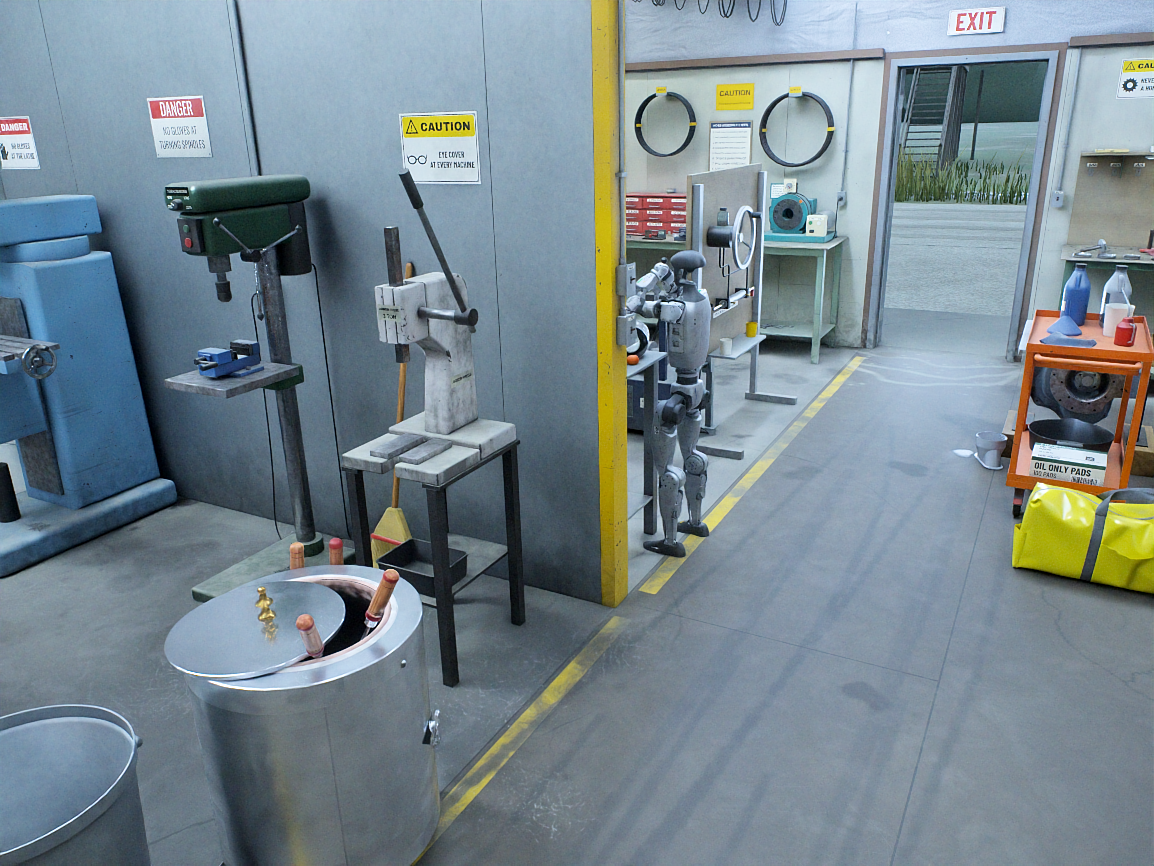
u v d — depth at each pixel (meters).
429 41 3.136
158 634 3.421
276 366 3.505
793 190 6.827
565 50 2.902
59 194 4.412
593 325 3.168
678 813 2.471
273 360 3.604
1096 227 6.237
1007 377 6.389
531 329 3.301
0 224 3.837
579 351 3.230
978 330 7.781
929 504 4.365
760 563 3.836
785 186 6.847
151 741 2.822
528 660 3.191
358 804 2.035
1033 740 2.718
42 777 2.086
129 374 4.367
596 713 2.896
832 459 4.966
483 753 2.727
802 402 5.961
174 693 3.059
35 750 2.065
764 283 7.533
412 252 3.459
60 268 3.993
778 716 2.858
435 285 2.869
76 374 4.128
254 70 3.563
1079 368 3.869
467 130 3.170
